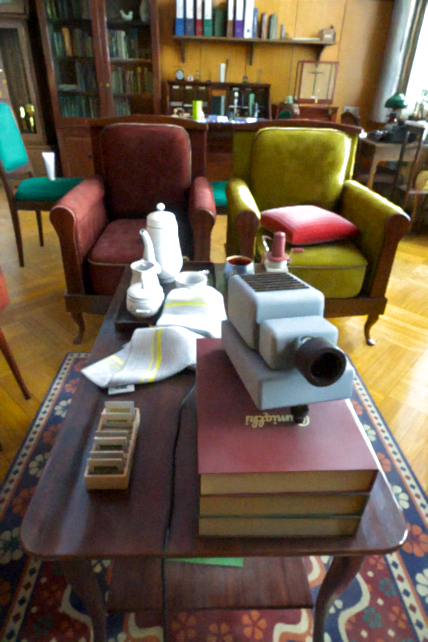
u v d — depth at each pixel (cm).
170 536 53.3
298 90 387.3
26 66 381.0
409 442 134.2
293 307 53.1
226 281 119.6
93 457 59.0
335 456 48.6
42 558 50.8
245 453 48.6
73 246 156.5
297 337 47.8
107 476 57.8
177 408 74.6
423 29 361.2
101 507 56.7
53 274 243.4
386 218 157.3
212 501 49.5
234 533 53.4
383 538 53.9
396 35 372.2
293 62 410.0
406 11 360.4
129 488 59.5
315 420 53.8
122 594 76.1
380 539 53.8
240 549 52.1
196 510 51.8
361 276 167.7
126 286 112.8
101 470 58.5
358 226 183.8
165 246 114.0
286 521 52.2
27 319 196.5
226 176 417.0
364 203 175.7
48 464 62.8
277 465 47.2
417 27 366.5
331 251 168.5
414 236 329.0
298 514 51.5
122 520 55.1
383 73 395.4
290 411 52.2
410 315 211.3
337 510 51.3
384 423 140.9
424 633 86.3
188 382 81.2
